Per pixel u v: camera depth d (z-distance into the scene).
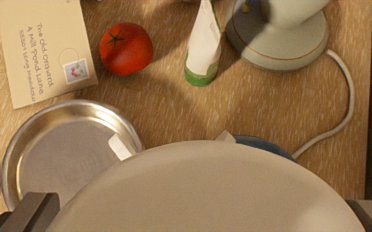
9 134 0.478
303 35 0.480
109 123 0.446
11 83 0.494
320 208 0.071
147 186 0.070
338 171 0.442
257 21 0.488
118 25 0.477
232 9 0.511
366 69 0.494
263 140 0.427
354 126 0.463
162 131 0.471
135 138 0.415
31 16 0.498
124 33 0.466
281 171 0.070
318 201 0.071
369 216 0.085
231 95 0.487
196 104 0.484
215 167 0.070
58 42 0.482
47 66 0.483
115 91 0.496
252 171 0.070
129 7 0.550
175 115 0.479
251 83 0.493
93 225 0.071
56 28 0.485
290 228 0.072
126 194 0.070
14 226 0.083
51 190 0.420
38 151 0.439
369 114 0.507
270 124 0.469
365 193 0.466
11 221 0.085
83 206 0.070
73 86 0.469
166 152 0.070
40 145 0.442
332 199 0.071
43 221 0.090
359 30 0.519
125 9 0.549
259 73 0.498
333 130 0.457
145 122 0.477
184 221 0.071
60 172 0.428
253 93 0.487
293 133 0.463
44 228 0.090
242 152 0.070
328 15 0.531
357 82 0.487
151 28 0.534
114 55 0.462
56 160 0.434
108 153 0.435
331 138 0.459
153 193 0.070
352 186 0.434
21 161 0.432
